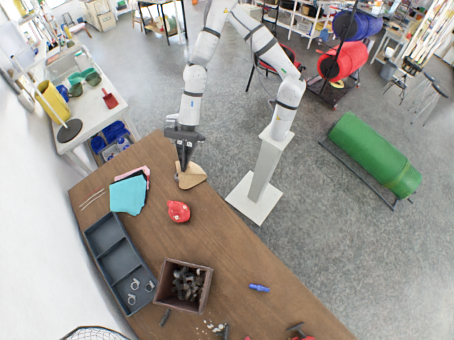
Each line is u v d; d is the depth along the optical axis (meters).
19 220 0.363
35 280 0.300
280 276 0.573
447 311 0.909
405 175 1.294
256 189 1.397
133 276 0.573
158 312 0.517
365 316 1.062
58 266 0.414
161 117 2.152
